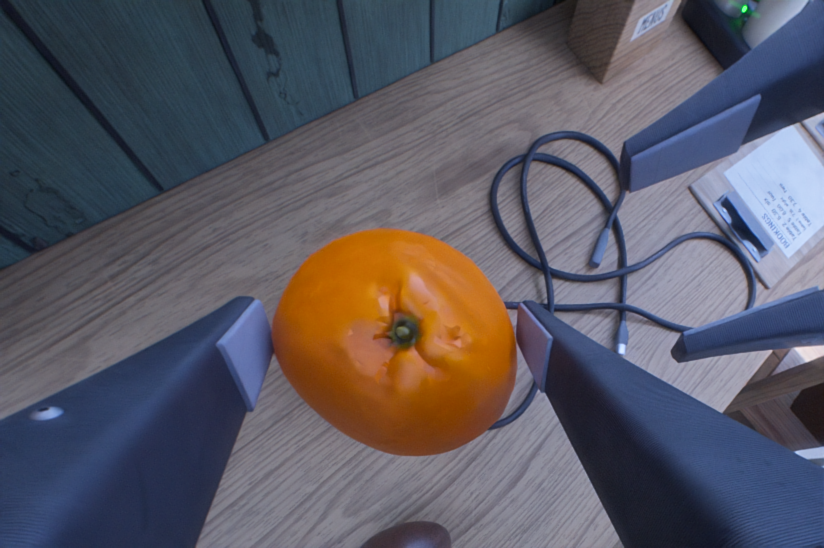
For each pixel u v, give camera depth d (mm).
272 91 301
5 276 262
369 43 326
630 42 417
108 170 265
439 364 77
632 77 455
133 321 278
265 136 321
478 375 84
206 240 300
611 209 408
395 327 76
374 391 78
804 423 1450
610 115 437
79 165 252
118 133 254
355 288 74
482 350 85
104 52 223
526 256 370
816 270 493
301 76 308
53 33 205
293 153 329
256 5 255
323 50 305
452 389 82
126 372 53
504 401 99
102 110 241
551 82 420
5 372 254
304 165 330
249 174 317
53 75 216
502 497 334
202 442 58
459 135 378
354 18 303
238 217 309
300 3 271
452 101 381
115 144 257
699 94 75
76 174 255
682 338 80
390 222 344
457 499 323
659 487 51
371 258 78
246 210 312
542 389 93
